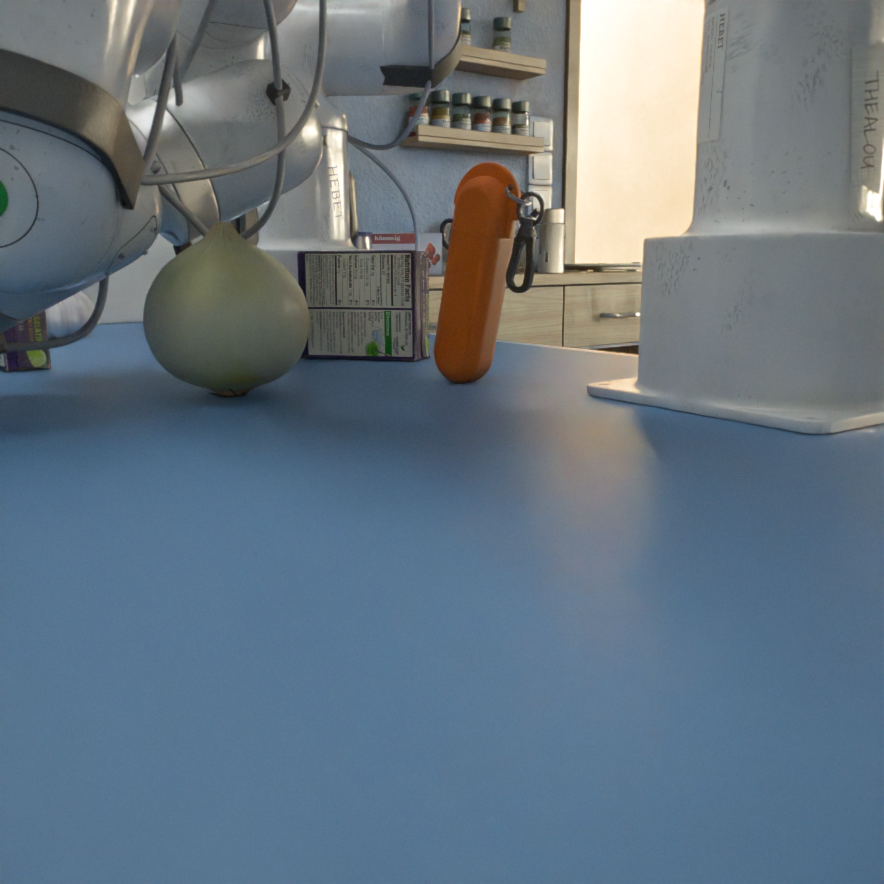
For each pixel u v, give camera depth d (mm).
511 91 2061
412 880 93
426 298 568
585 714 126
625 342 1843
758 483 255
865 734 121
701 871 94
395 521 221
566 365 541
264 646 150
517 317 1645
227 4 460
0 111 303
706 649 147
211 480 263
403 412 378
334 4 679
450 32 673
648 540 204
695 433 328
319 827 102
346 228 737
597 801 106
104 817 104
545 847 98
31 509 234
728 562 189
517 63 1952
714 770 112
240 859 96
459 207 437
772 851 97
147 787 110
